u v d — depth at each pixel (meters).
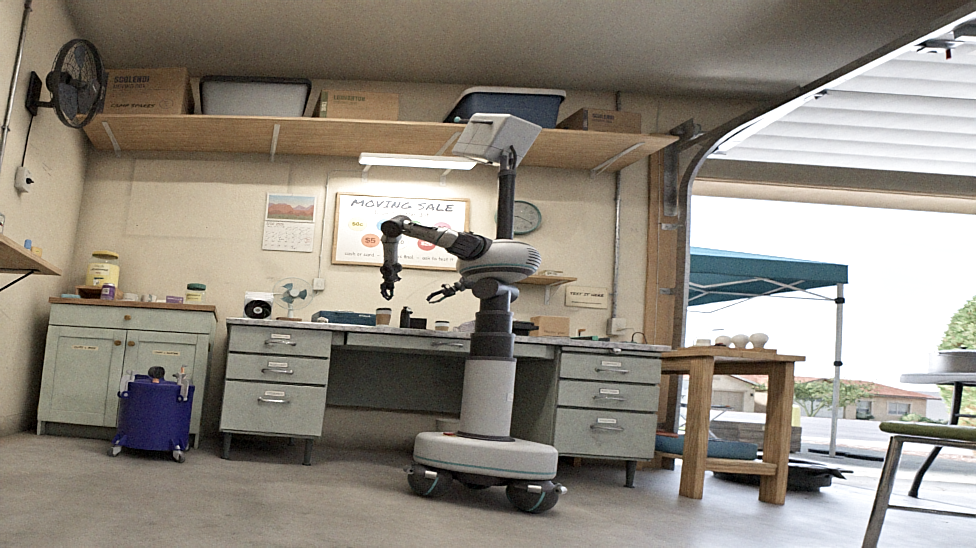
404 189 2.671
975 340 4.197
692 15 1.976
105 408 2.289
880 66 1.690
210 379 2.721
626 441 1.836
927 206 2.531
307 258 2.704
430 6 2.101
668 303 2.486
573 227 2.572
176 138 2.641
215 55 2.597
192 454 2.095
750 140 2.217
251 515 1.231
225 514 1.226
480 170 2.636
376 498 1.490
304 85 2.398
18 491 1.299
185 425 1.962
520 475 1.368
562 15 2.068
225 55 2.591
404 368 2.555
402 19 2.201
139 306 2.280
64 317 2.323
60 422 2.375
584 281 2.553
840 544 1.193
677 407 2.384
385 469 2.012
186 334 2.264
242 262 2.737
